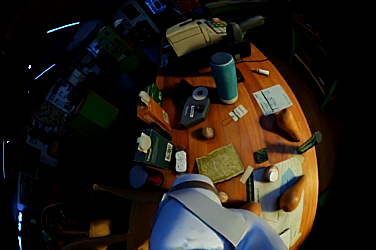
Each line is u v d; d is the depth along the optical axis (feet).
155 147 1.088
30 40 3.161
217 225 0.189
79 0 3.885
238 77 1.264
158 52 10.055
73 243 0.164
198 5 4.070
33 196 7.933
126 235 0.359
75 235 3.994
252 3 2.426
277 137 0.752
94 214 0.569
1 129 3.642
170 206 0.314
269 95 0.943
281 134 0.730
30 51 4.255
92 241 0.226
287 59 2.796
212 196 0.338
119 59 8.728
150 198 0.587
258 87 1.067
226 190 0.866
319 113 1.268
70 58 15.583
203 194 0.337
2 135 3.717
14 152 7.321
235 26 0.696
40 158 11.691
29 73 6.632
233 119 1.131
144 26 12.872
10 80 3.665
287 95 0.775
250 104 1.070
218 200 0.334
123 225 0.730
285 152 0.640
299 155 0.507
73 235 3.871
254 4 2.412
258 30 4.014
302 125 0.562
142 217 0.475
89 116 5.920
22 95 7.883
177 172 1.233
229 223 0.191
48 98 14.528
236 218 0.207
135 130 6.533
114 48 8.018
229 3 3.129
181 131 1.448
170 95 1.849
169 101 1.799
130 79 10.232
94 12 7.515
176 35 1.301
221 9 3.727
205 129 1.165
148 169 1.137
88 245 0.204
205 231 0.181
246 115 1.057
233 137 1.058
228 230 0.167
